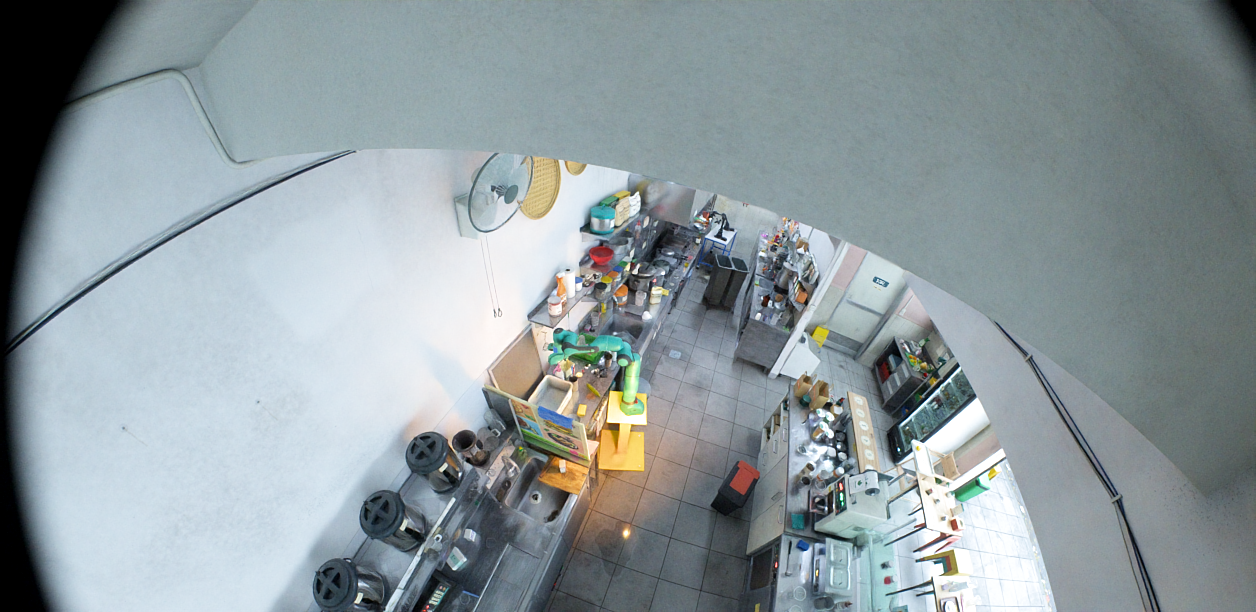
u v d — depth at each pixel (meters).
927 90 0.126
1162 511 0.270
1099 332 0.163
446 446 1.272
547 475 2.116
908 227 0.191
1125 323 0.143
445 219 1.132
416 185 0.911
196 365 0.326
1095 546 0.436
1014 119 0.111
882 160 0.168
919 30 0.103
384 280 0.940
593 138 0.209
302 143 0.235
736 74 0.158
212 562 0.339
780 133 0.178
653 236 4.462
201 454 0.348
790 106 0.163
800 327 3.870
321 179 0.549
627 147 0.209
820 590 1.744
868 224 0.201
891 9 0.100
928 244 0.193
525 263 1.898
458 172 1.082
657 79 0.170
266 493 0.569
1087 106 0.077
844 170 0.181
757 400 4.198
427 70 0.175
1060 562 0.530
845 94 0.147
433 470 1.193
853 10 0.109
